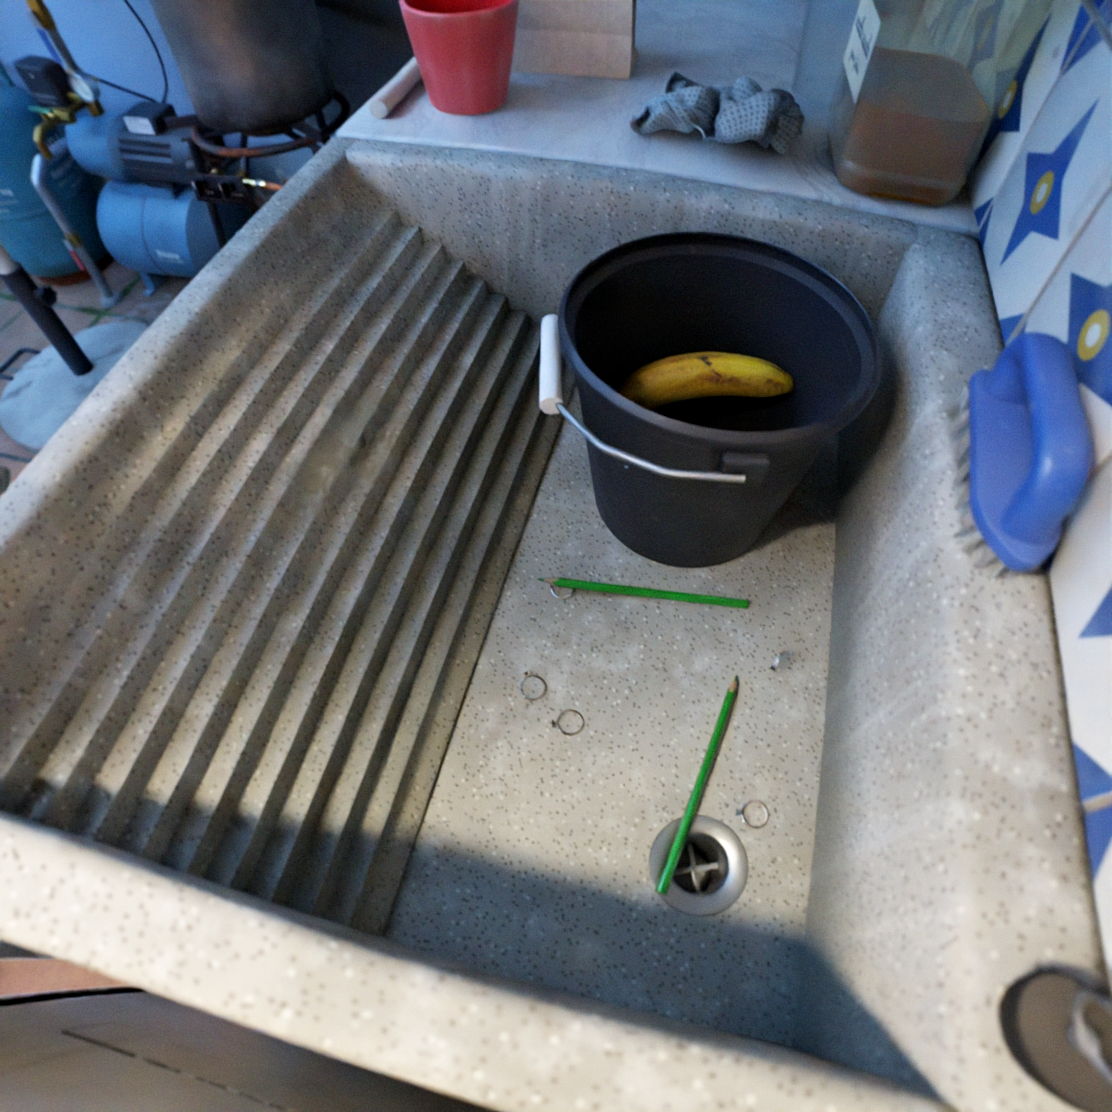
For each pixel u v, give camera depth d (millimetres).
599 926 436
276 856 400
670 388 558
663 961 424
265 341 505
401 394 574
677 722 517
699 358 551
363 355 551
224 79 1126
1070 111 409
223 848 387
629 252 529
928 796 305
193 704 402
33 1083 297
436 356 600
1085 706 289
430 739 495
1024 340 338
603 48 663
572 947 428
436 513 552
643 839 469
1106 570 295
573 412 693
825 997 359
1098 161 365
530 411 658
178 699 393
